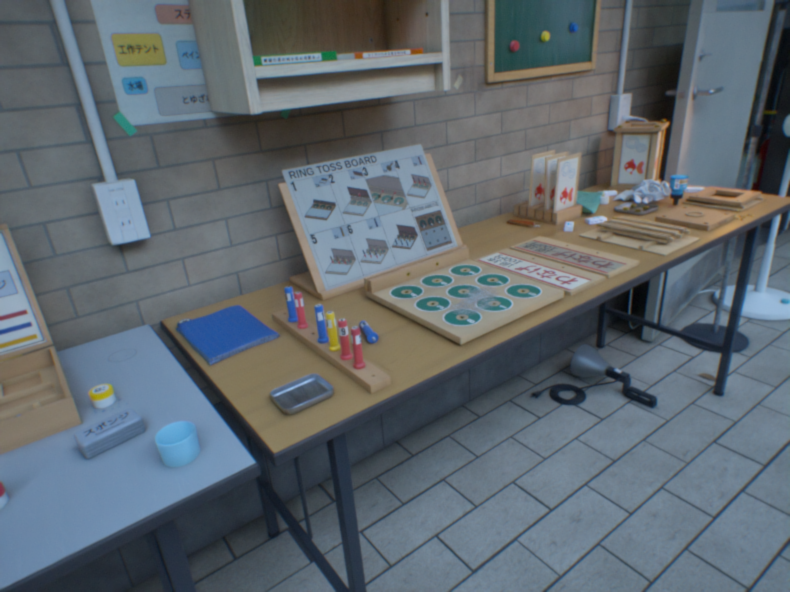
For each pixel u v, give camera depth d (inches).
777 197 67.50
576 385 81.15
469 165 65.45
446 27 47.19
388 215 53.97
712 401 75.42
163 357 40.96
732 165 101.02
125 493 27.86
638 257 52.62
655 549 54.41
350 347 40.23
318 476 65.57
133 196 42.84
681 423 71.62
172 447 28.73
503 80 64.00
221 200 48.53
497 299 44.14
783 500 59.02
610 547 54.92
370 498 63.25
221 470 28.88
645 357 86.94
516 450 68.96
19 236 40.38
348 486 36.62
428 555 55.52
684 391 77.97
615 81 77.66
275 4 46.06
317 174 50.75
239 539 59.23
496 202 70.27
